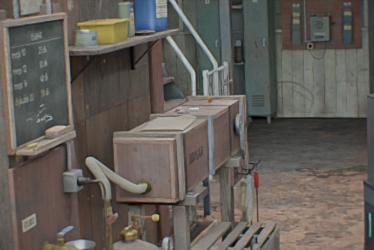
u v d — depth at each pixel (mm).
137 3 5064
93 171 3798
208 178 7519
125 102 5142
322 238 6794
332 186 8366
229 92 9464
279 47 12080
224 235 5082
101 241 4813
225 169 5021
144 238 4360
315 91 12041
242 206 5004
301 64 12035
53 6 3467
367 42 11754
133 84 5260
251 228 4855
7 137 3119
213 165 4627
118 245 3860
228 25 9357
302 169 9121
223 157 4882
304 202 7853
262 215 7510
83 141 4592
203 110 4859
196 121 4521
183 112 4762
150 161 4110
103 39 4398
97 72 4758
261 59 11739
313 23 11729
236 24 12181
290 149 10136
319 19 11684
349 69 11871
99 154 4787
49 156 3395
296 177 8791
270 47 11795
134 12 5090
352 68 11859
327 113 12042
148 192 4136
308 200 7913
